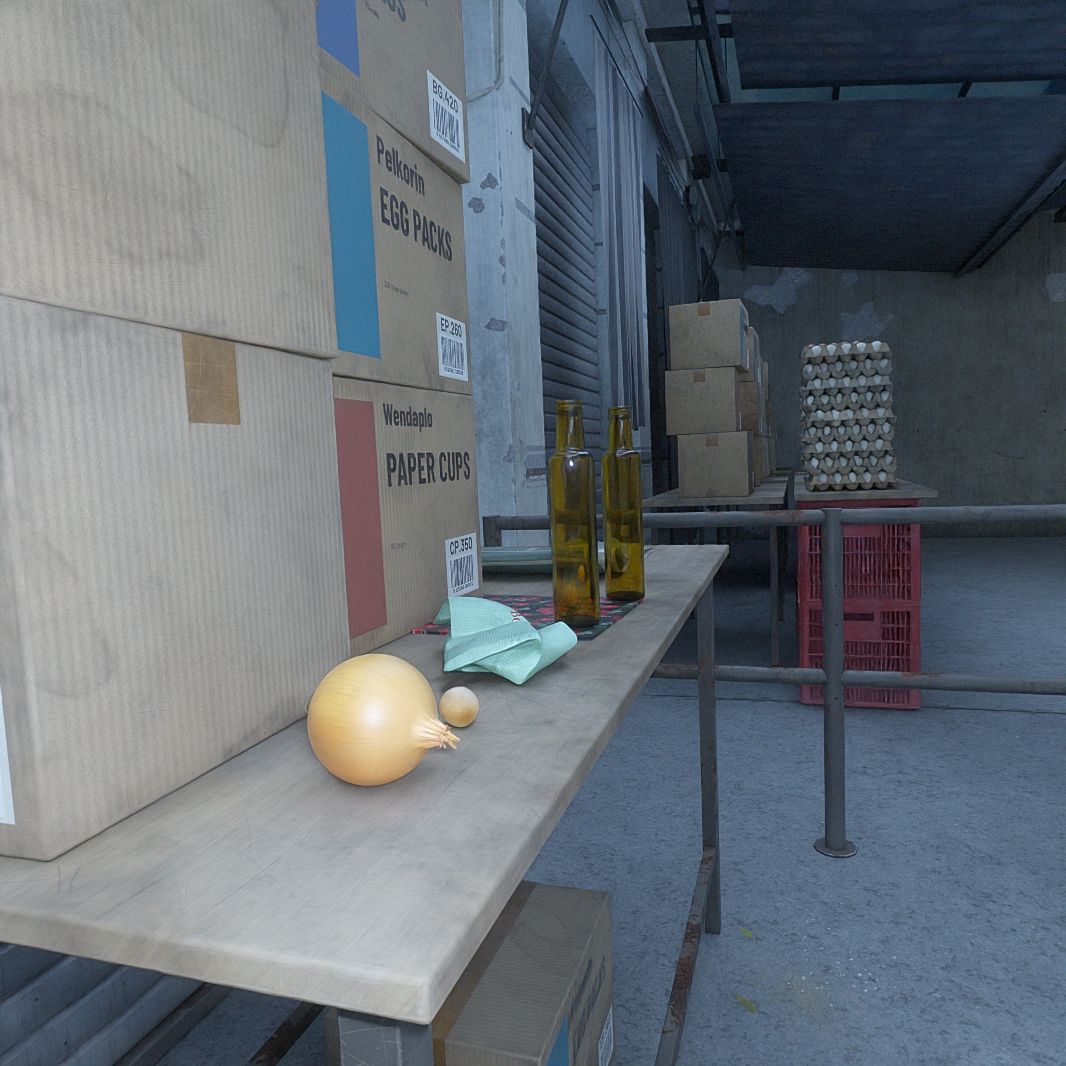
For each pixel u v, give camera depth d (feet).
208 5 1.627
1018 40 11.859
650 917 5.459
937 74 13.177
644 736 8.971
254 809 1.427
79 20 1.341
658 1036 4.341
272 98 1.815
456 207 3.305
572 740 1.705
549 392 11.536
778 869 6.008
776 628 10.862
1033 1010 4.411
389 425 2.729
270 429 1.823
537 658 2.100
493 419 7.877
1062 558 20.657
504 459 7.882
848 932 5.192
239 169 1.709
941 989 4.613
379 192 2.652
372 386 2.626
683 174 20.157
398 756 1.435
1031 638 12.577
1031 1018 4.351
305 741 1.773
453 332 3.247
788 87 14.281
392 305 2.729
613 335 10.599
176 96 1.542
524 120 8.238
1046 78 13.049
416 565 2.902
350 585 2.484
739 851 6.304
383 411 2.692
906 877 5.819
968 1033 4.262
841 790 6.170
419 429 2.938
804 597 9.710
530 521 6.744
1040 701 9.561
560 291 12.131
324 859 1.233
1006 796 7.064
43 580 1.257
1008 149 15.006
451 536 3.187
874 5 11.187
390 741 1.419
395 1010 0.947
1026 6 10.921
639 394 12.332
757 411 13.368
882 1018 4.401
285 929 1.050
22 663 1.231
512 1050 3.085
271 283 1.805
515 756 1.627
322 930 1.044
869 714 9.370
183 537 1.553
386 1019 1.071
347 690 1.432
